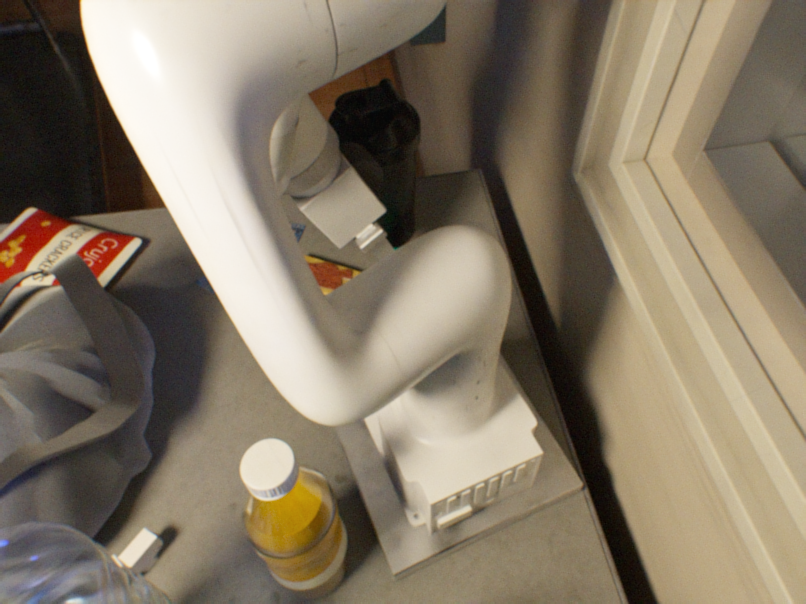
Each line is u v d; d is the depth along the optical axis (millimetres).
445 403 511
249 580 596
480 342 453
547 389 701
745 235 435
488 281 423
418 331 399
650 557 627
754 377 398
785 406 390
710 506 496
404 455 560
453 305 409
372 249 681
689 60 447
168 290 783
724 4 420
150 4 261
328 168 582
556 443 645
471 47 1045
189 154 283
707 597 529
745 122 459
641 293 503
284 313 334
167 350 735
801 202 441
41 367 554
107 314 595
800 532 377
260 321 340
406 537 596
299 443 668
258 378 713
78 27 2392
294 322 338
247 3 271
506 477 566
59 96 1715
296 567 503
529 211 843
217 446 669
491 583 591
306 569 517
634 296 509
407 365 399
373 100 679
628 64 490
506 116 891
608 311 626
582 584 591
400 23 321
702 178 474
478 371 483
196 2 264
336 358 363
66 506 545
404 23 323
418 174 1939
